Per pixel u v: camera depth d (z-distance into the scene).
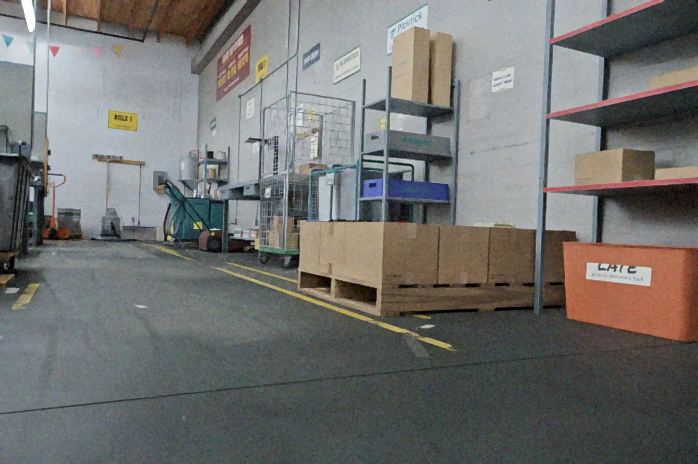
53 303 2.453
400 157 4.074
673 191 2.396
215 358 1.537
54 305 2.397
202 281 3.631
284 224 4.981
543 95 2.666
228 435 0.976
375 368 1.488
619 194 2.648
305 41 6.698
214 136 11.069
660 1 2.145
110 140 11.873
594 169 2.528
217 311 2.381
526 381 1.413
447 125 4.063
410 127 4.517
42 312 2.206
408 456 0.913
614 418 1.149
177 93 12.486
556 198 3.121
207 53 11.074
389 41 4.850
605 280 2.333
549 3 2.651
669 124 2.542
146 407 1.111
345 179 4.414
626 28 2.424
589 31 2.470
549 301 2.865
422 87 3.848
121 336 1.792
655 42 2.584
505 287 2.724
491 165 3.618
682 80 2.160
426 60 3.858
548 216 3.170
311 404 1.163
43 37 11.263
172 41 12.411
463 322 2.321
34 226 7.609
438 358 1.634
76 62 11.544
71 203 11.561
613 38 2.547
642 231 2.646
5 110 5.640
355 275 2.628
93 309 2.323
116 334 1.821
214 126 11.084
